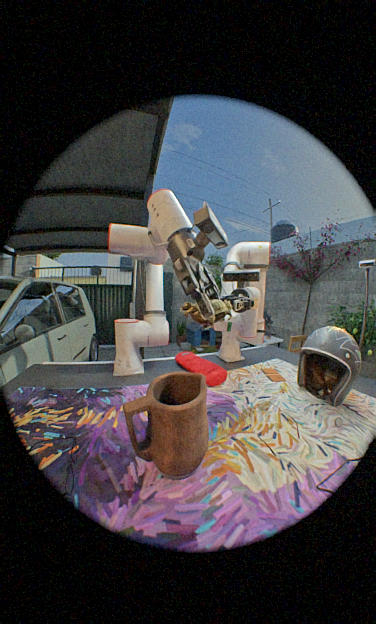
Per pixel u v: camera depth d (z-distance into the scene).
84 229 1.855
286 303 2.942
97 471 0.182
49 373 0.455
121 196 1.282
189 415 0.187
